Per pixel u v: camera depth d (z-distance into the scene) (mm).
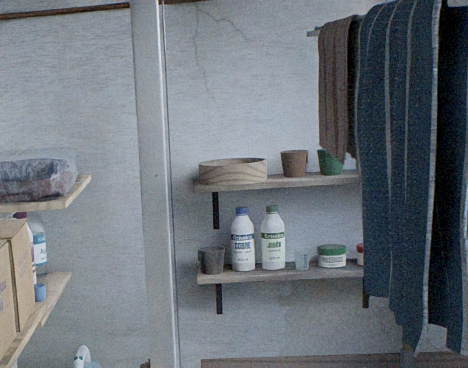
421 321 1024
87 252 3180
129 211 3123
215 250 3030
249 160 3002
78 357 3036
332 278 2898
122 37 2985
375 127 1205
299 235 3059
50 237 3186
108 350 3257
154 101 1391
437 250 1117
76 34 3004
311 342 3141
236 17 2919
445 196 1041
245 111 2986
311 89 2940
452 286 1003
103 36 2993
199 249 3014
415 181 1022
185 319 3188
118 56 3002
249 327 3162
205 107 3002
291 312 3126
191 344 3207
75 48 3016
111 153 3083
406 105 1058
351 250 3047
